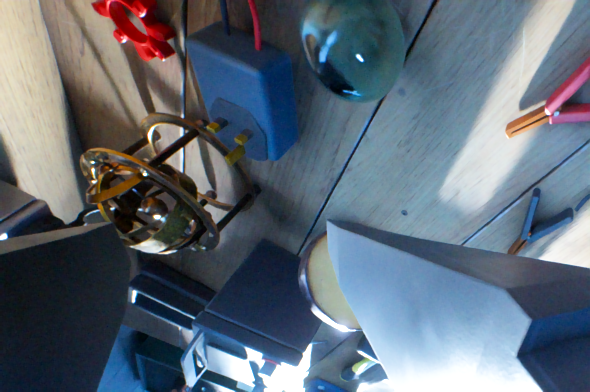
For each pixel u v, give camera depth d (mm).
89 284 62
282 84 283
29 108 334
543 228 356
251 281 457
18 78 309
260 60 261
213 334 413
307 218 438
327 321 400
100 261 65
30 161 367
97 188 301
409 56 266
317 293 375
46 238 55
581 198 334
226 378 1161
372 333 83
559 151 302
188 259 583
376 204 396
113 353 1048
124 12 281
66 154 404
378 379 864
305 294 373
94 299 63
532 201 328
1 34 279
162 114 335
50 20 302
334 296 392
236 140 283
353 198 396
